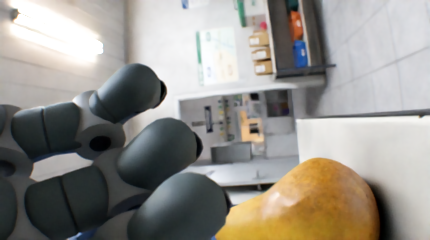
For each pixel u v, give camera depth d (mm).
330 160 132
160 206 66
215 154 4483
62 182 78
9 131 78
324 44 2978
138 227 65
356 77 2102
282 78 3220
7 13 1495
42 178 1818
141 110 104
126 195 82
